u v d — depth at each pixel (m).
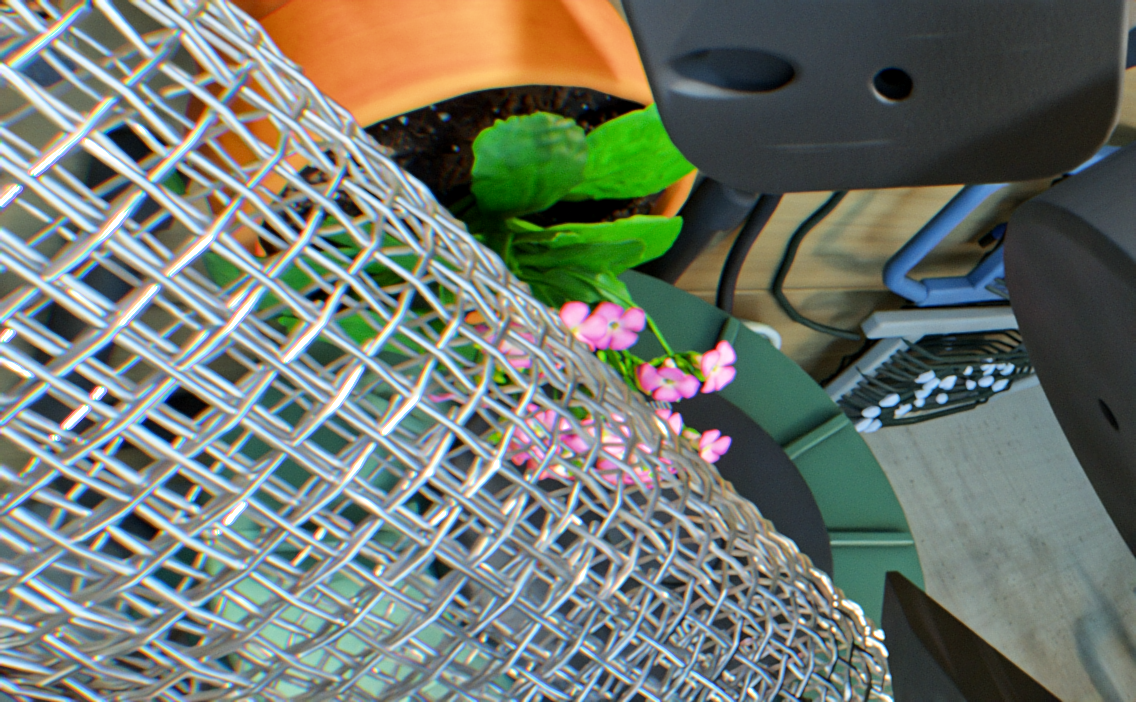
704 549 0.116
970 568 0.882
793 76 0.110
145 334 0.073
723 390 0.458
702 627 0.114
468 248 0.099
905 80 0.112
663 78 0.107
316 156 0.084
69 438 0.072
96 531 0.074
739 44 0.105
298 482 0.325
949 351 0.918
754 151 0.115
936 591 0.839
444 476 0.091
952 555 0.874
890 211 0.619
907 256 0.599
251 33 0.084
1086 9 0.106
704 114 0.110
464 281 0.094
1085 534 1.029
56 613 0.077
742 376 0.469
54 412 0.383
